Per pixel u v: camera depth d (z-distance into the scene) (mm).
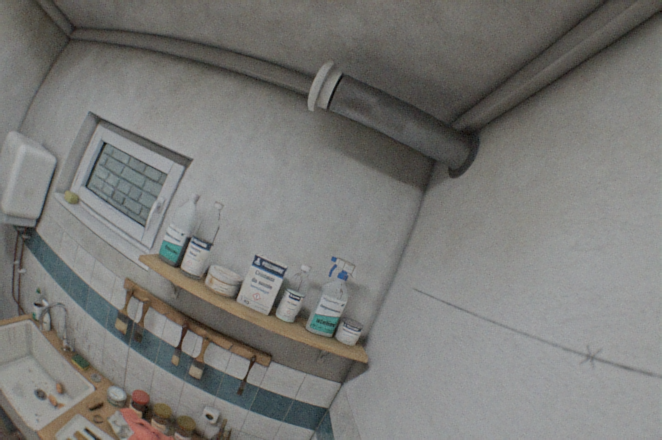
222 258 890
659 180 132
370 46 687
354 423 621
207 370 824
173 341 821
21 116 738
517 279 373
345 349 726
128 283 806
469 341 416
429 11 476
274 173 948
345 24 630
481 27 446
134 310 811
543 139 415
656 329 87
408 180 1007
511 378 274
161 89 929
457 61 594
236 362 845
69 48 868
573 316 226
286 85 964
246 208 922
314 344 702
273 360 866
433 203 885
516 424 209
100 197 944
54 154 813
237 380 835
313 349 890
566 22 286
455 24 478
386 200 987
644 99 152
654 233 132
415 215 994
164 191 961
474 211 607
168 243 753
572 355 196
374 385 662
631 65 168
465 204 666
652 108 138
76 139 854
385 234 971
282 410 838
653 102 134
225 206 913
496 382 297
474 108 717
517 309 341
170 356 809
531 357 262
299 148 970
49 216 777
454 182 783
